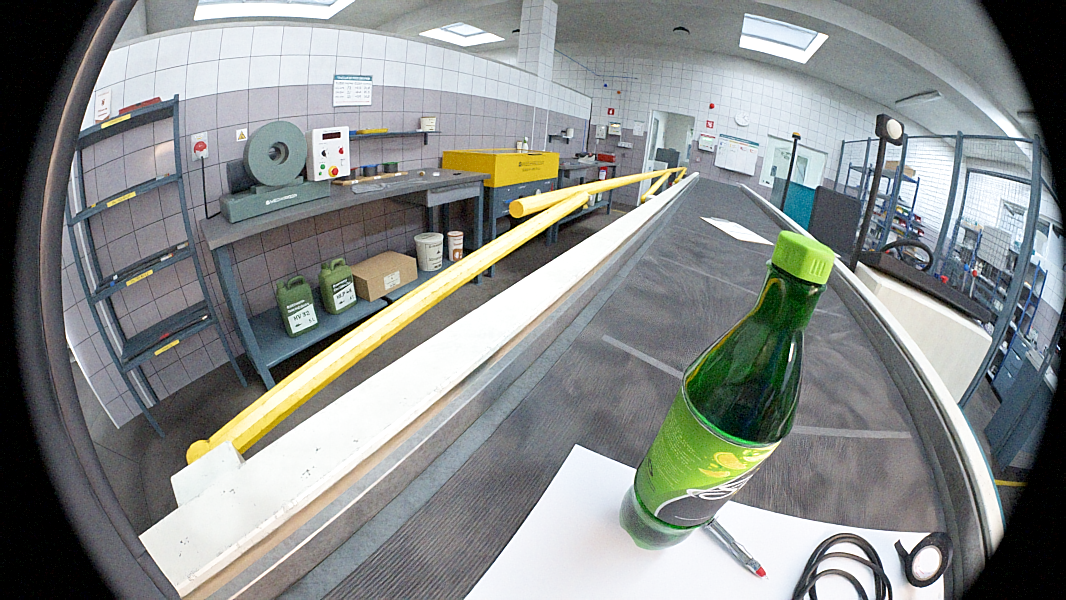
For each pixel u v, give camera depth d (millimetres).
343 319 1613
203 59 725
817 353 414
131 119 410
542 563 170
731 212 1612
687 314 510
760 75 4139
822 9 1495
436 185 1833
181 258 835
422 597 136
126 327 696
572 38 5344
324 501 205
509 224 3172
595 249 604
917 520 105
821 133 3927
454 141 2691
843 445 239
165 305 942
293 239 1674
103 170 413
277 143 1082
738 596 128
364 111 1818
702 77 4731
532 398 325
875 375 347
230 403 1120
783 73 3878
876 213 2778
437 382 262
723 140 5015
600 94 5848
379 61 1735
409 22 3908
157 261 734
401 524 200
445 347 307
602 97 5856
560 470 247
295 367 1487
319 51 1331
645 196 1446
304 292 1386
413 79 2051
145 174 677
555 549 181
